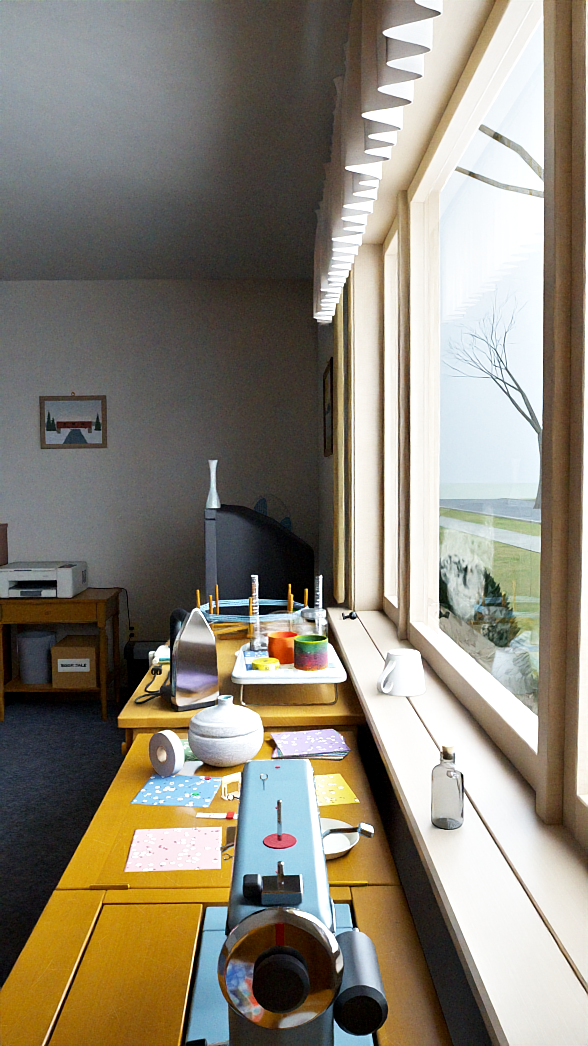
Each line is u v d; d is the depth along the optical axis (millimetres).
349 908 938
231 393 4524
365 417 2528
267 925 550
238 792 1282
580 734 915
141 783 1332
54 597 4169
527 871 849
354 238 1702
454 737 1300
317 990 553
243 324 4500
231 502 4564
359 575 2561
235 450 4545
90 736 3952
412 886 1502
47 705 4505
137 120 2482
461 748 1246
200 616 1683
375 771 2056
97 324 4483
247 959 550
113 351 4495
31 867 2597
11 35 1985
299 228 3586
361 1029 585
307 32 1992
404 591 2092
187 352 4504
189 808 1229
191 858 1064
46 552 4562
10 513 4543
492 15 1225
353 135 1277
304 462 4557
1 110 2396
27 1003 762
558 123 908
